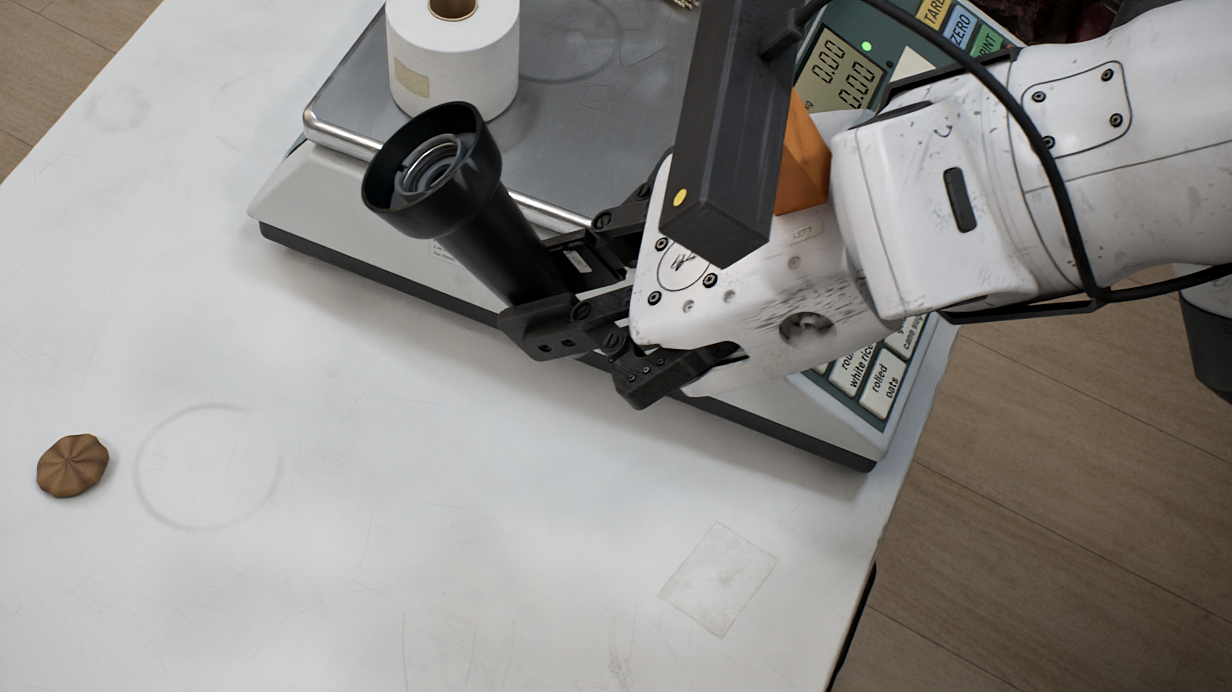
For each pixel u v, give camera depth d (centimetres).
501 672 88.3
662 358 67.0
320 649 89.2
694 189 58.1
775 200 64.2
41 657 89.0
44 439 97.6
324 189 97.8
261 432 97.8
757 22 62.8
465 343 101.7
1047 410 197.9
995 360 202.4
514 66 93.9
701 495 95.0
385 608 90.7
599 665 88.6
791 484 95.4
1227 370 64.1
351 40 118.4
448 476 95.9
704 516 94.1
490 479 95.7
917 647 179.1
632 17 100.2
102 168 110.9
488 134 69.3
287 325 102.7
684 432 97.7
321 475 95.9
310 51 117.7
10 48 237.1
